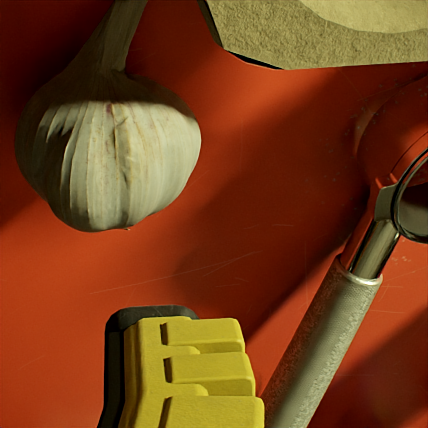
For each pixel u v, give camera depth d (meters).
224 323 0.134
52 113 0.269
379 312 0.472
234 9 0.239
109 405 0.117
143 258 0.382
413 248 0.438
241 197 0.372
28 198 0.336
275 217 0.388
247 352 0.461
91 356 0.423
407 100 0.346
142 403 0.115
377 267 0.393
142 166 0.262
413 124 0.340
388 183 0.341
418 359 0.525
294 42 0.254
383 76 0.346
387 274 0.448
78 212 0.263
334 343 0.408
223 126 0.340
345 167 0.378
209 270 0.401
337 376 0.509
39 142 0.269
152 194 0.269
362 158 0.362
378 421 0.572
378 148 0.351
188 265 0.394
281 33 0.250
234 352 0.126
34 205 0.340
